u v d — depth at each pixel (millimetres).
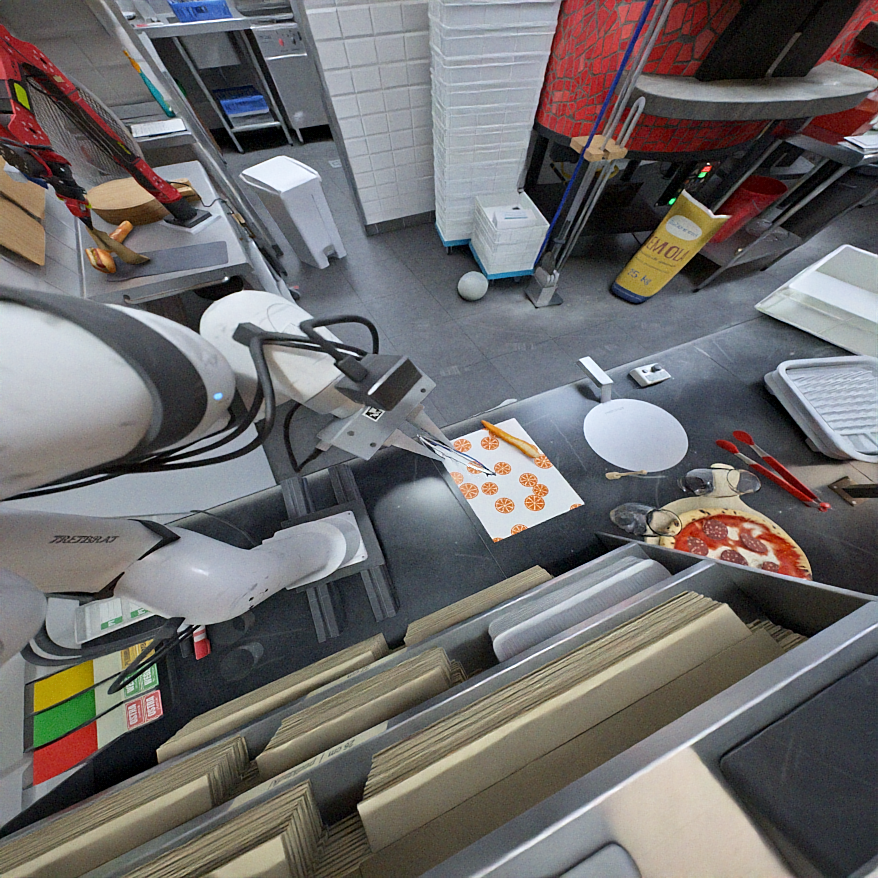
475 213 1864
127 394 94
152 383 93
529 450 573
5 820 327
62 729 357
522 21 1174
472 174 1701
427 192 2266
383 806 190
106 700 393
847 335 700
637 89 1087
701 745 146
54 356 80
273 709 378
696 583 284
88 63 1231
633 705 212
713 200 2443
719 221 1420
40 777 335
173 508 736
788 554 494
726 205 1740
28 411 76
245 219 1746
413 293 2103
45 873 248
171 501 856
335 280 2167
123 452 107
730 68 1078
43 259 780
